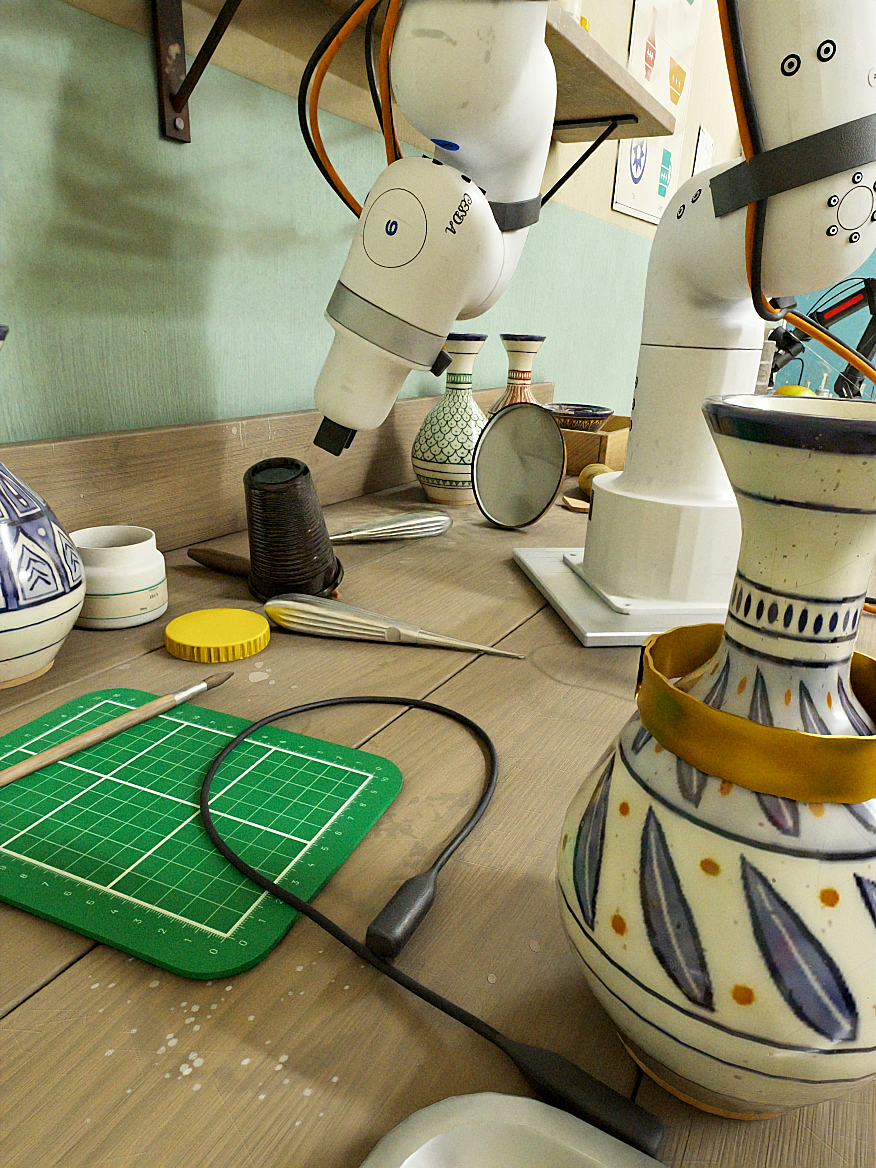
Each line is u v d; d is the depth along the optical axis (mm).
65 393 550
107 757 339
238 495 691
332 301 478
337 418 488
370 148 786
